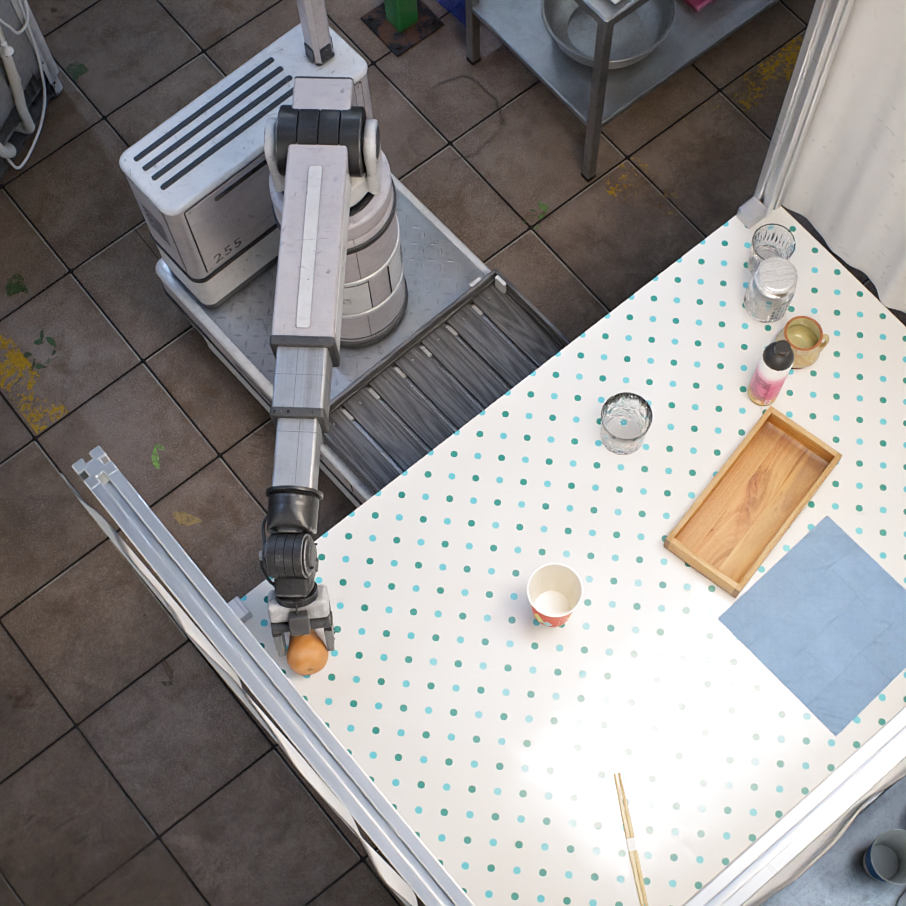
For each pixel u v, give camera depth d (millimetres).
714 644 2569
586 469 2679
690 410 2714
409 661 2565
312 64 2975
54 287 3593
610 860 2449
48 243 3636
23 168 3706
